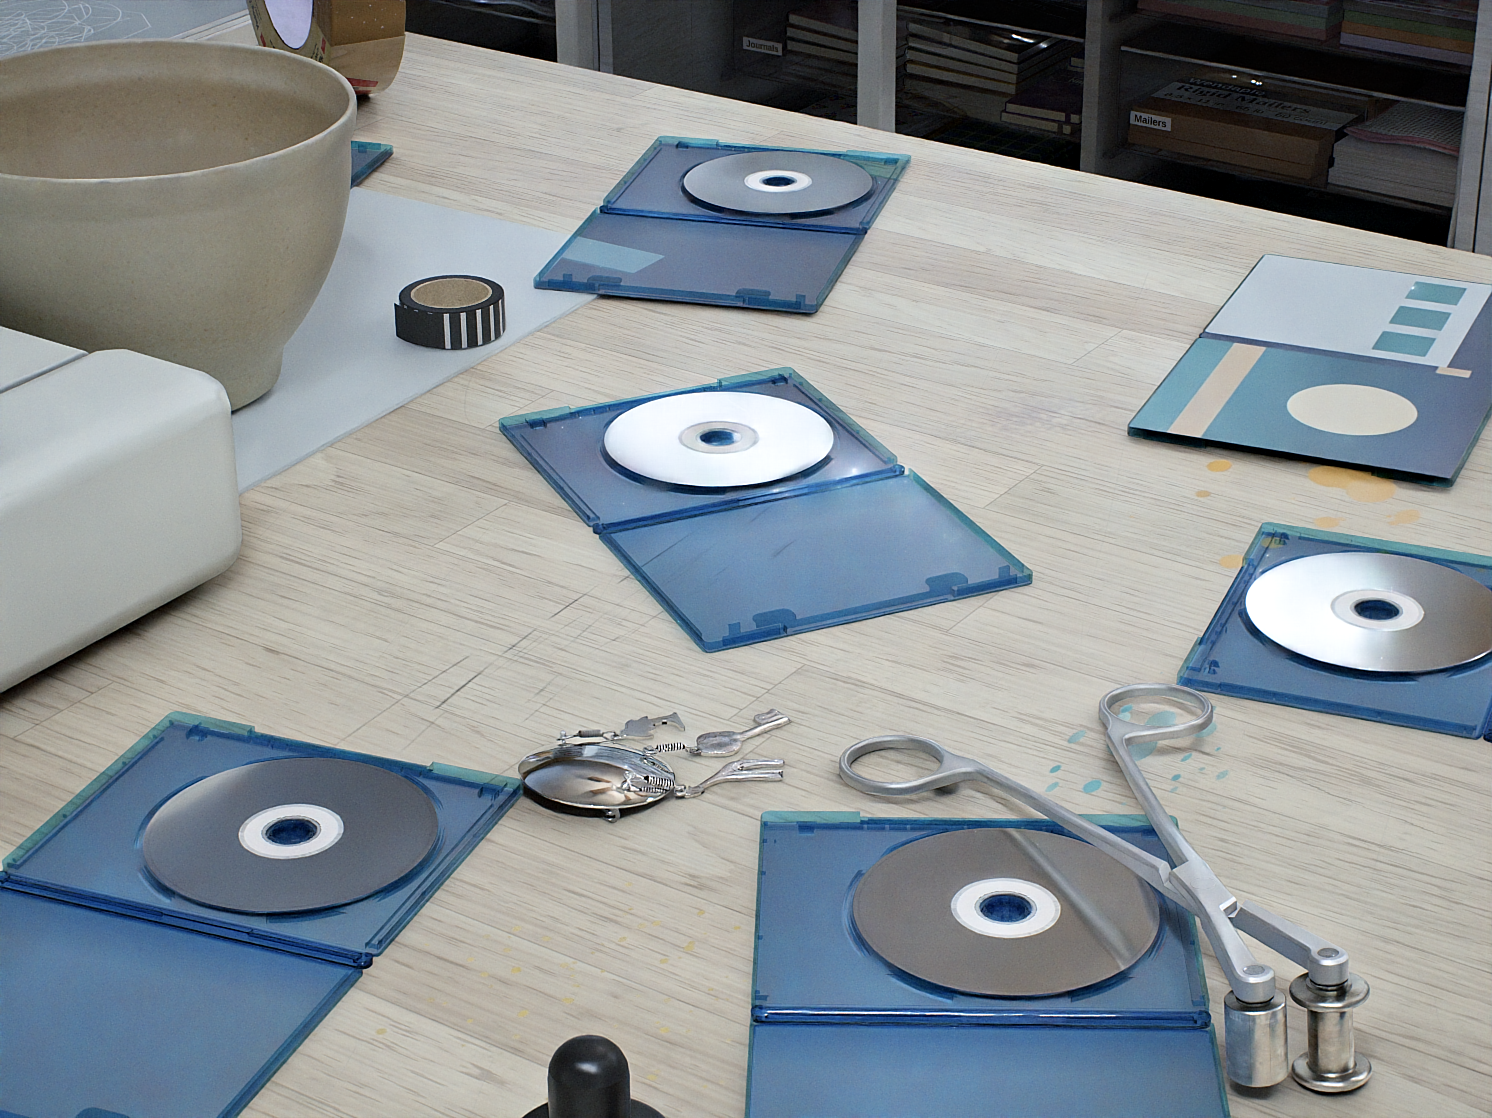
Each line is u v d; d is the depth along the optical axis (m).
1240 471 1.073
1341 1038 0.747
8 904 0.831
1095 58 3.271
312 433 1.108
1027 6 3.613
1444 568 0.997
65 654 0.937
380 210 1.316
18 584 0.910
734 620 0.975
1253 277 1.226
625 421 1.107
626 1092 0.625
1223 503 1.050
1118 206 1.313
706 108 1.436
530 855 0.851
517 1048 0.770
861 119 2.614
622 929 0.818
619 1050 0.625
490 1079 0.759
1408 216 3.465
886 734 0.910
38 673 0.948
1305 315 1.190
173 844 0.852
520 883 0.839
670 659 0.953
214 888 0.832
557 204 1.321
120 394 0.951
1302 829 0.860
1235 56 3.475
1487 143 2.847
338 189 1.093
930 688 0.935
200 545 0.973
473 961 0.805
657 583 0.999
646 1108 0.644
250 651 0.960
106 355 0.979
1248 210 1.307
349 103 1.101
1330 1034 0.746
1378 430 1.091
